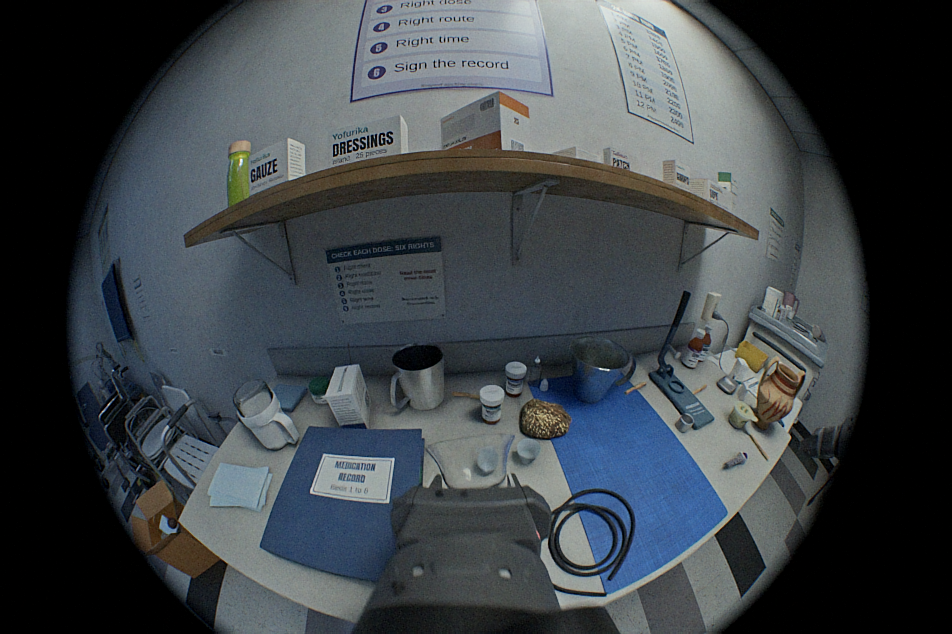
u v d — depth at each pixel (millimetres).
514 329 630
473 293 579
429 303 575
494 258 544
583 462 363
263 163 258
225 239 439
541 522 122
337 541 205
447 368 646
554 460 380
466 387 599
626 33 212
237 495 224
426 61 314
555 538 237
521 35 275
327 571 156
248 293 522
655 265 567
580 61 306
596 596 132
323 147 390
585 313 623
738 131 292
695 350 532
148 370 622
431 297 569
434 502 130
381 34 251
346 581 165
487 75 342
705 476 240
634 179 264
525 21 246
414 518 111
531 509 125
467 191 460
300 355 602
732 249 541
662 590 300
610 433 414
